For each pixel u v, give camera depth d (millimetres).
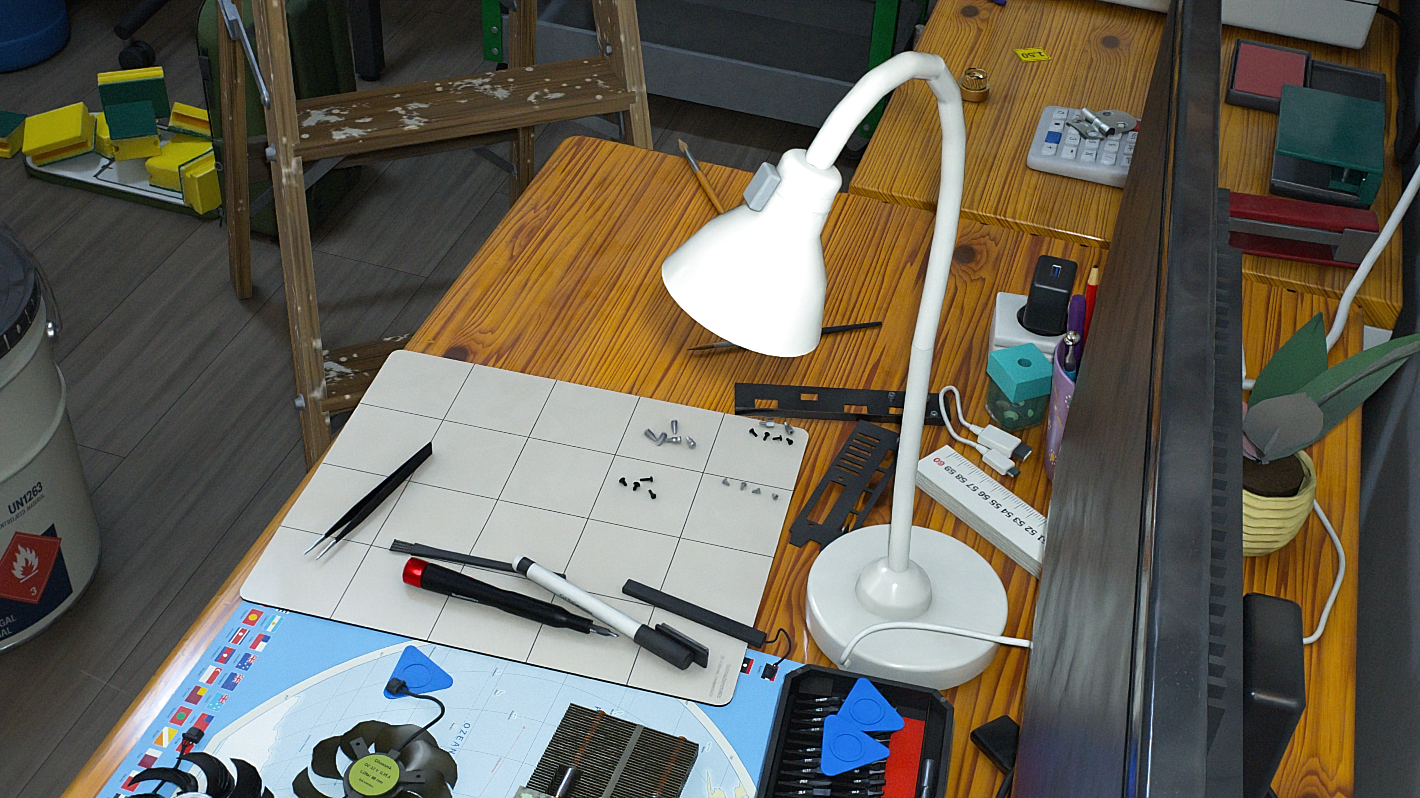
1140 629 419
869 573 965
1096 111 1514
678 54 2713
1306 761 925
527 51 2216
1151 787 370
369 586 983
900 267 1272
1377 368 933
